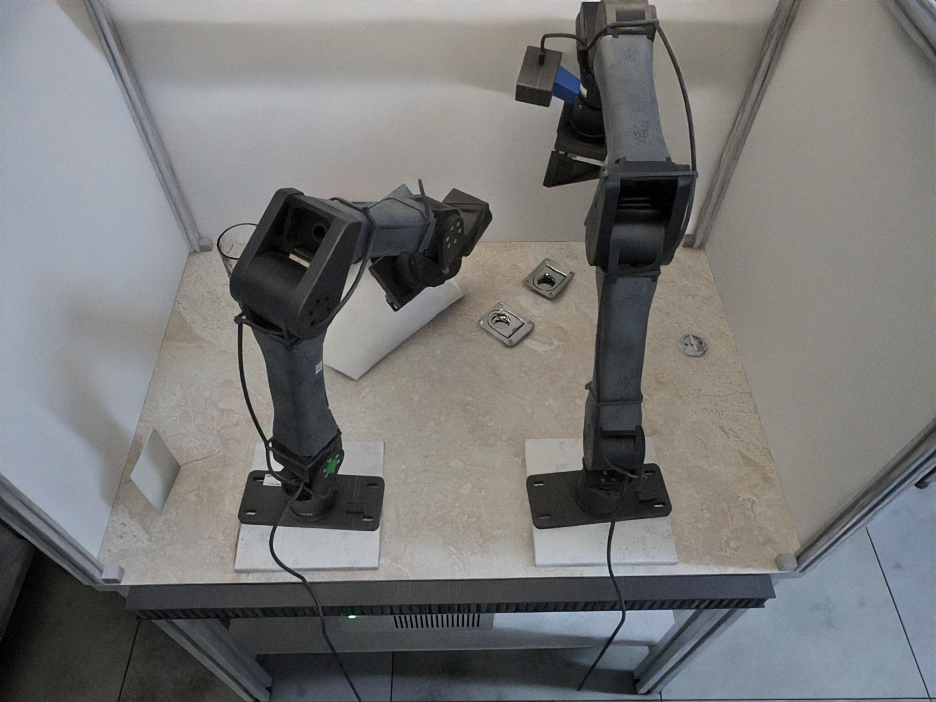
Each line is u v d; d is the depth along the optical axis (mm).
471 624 1379
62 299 835
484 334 1140
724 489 977
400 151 1107
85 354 887
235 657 1331
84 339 885
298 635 1405
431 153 1112
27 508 736
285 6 920
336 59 981
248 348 1119
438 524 942
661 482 958
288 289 639
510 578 903
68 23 856
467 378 1087
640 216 745
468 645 1396
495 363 1105
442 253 856
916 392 694
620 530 927
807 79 896
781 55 964
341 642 1397
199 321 1152
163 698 1547
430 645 1395
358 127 1070
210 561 909
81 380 876
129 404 1007
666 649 1361
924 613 1672
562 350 1122
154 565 906
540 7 929
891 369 733
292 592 889
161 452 930
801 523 925
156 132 1064
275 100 1031
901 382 717
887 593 1700
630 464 854
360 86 1015
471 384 1080
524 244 1266
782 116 964
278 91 1019
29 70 775
